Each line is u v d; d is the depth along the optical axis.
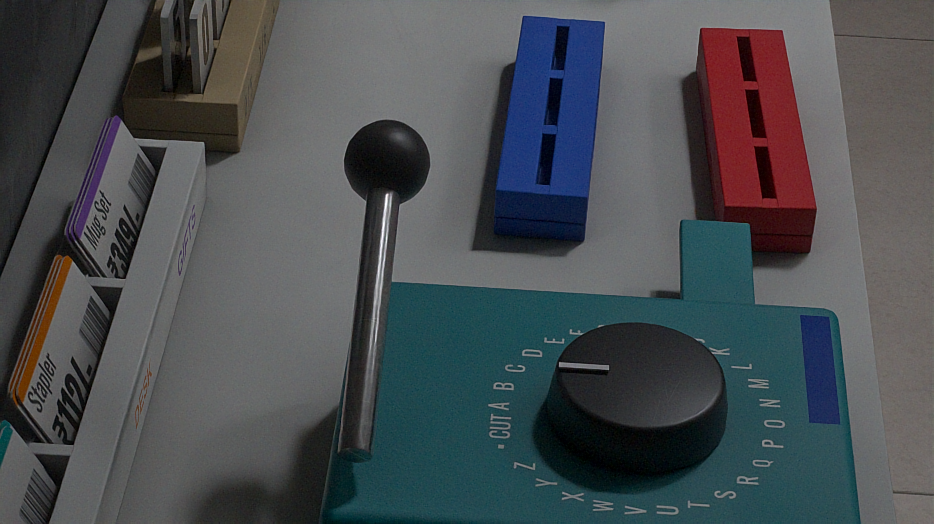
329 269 0.758
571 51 0.838
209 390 0.705
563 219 0.768
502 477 0.609
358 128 0.828
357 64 0.864
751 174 0.775
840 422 0.632
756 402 0.637
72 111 0.832
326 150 0.815
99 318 0.703
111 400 0.664
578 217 0.767
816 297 0.752
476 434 0.623
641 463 0.608
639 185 0.803
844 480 0.612
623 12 0.901
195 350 0.721
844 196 0.800
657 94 0.852
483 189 0.798
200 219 0.777
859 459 0.687
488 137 0.825
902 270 2.253
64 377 0.670
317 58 0.866
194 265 0.757
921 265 2.260
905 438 2.046
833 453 0.620
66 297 0.687
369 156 0.637
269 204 0.787
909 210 2.338
